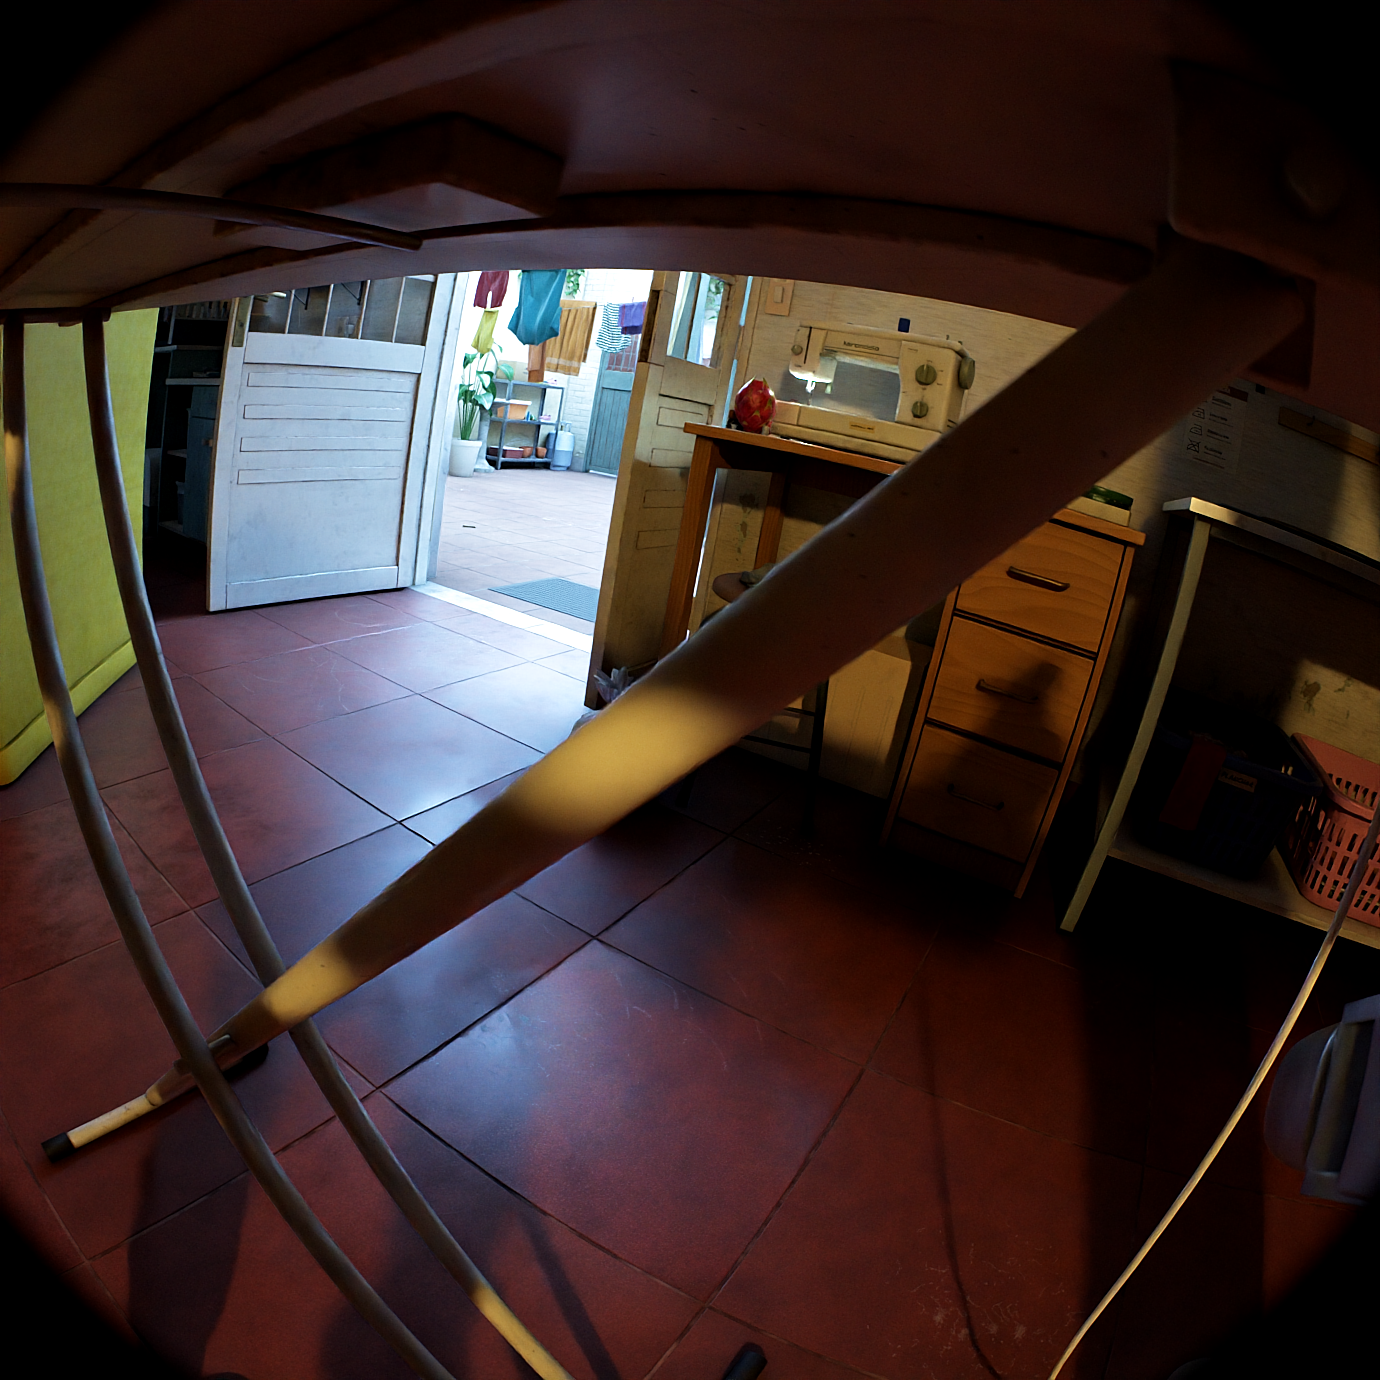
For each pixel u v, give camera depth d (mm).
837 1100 899
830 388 1693
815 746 1555
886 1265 646
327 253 280
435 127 145
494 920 1153
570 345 6262
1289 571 1417
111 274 336
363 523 2591
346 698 1820
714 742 159
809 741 1871
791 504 2048
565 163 182
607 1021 989
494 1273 583
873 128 126
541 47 88
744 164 166
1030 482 115
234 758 1428
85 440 1270
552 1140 774
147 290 385
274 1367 397
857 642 139
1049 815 1388
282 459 2243
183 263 332
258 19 81
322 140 157
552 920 1183
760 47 99
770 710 153
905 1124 863
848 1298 602
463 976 1016
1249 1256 570
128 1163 545
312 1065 382
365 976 252
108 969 801
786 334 1948
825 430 1579
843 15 68
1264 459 1397
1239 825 1219
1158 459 1543
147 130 124
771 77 111
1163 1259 604
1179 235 121
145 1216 494
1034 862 1418
